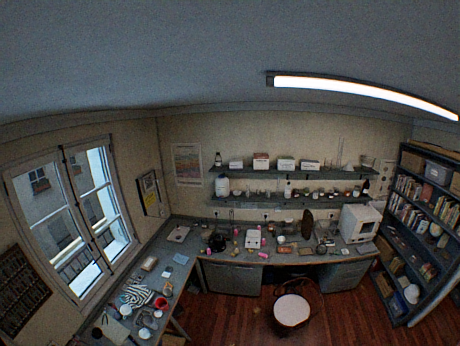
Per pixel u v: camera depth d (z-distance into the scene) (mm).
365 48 223
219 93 1015
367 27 152
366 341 822
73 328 404
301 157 1786
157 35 212
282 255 1563
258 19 194
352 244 1542
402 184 1444
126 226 1377
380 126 1523
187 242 1781
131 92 637
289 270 1692
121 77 392
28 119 387
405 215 1324
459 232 496
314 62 375
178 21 183
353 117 1560
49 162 616
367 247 1405
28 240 377
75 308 545
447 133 825
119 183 1339
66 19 76
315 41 250
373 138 1581
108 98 641
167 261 1466
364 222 1408
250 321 1468
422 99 408
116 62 276
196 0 139
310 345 1037
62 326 325
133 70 362
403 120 1413
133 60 295
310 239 1754
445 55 96
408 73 256
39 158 535
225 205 2096
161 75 468
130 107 1195
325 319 1326
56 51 123
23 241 342
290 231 1834
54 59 140
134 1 110
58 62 157
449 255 587
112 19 127
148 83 541
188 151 1942
